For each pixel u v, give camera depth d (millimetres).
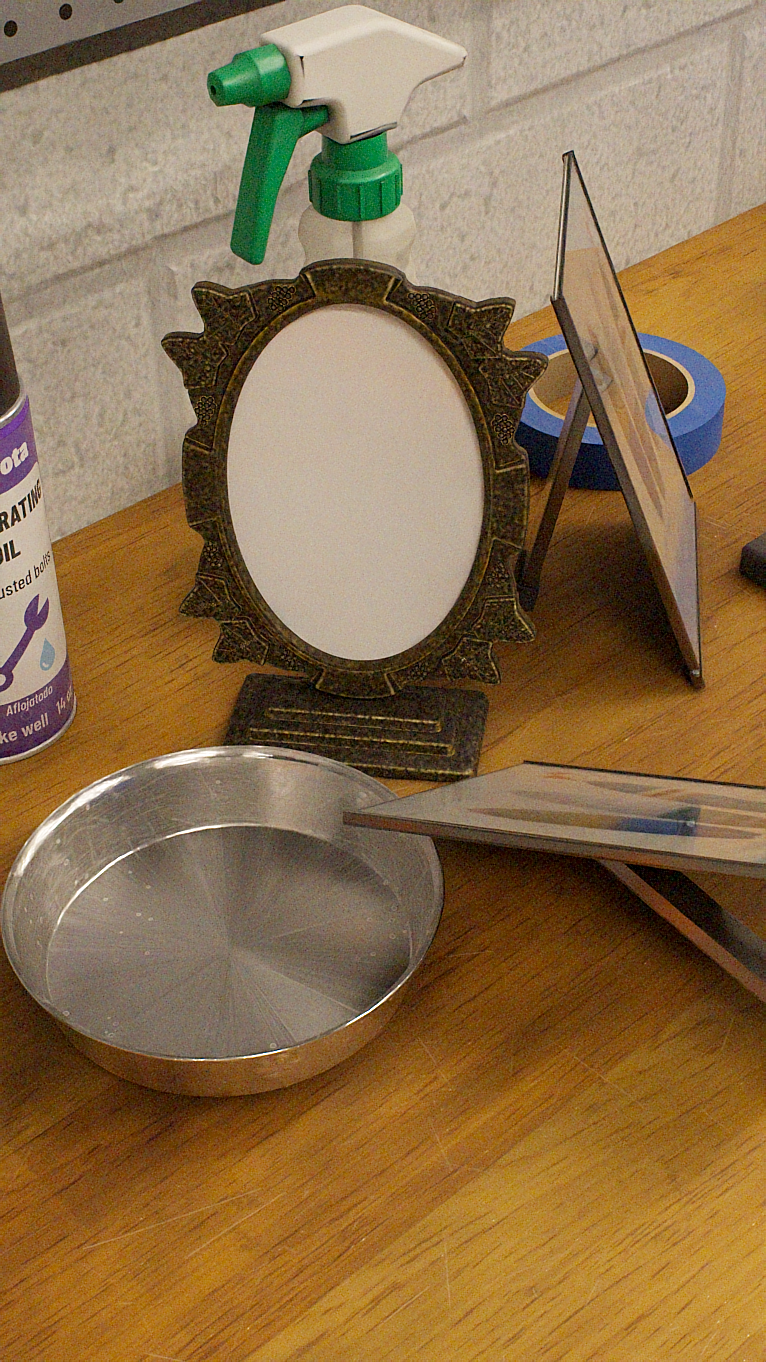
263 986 657
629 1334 563
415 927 670
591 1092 633
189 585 861
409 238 774
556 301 690
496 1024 657
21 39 735
